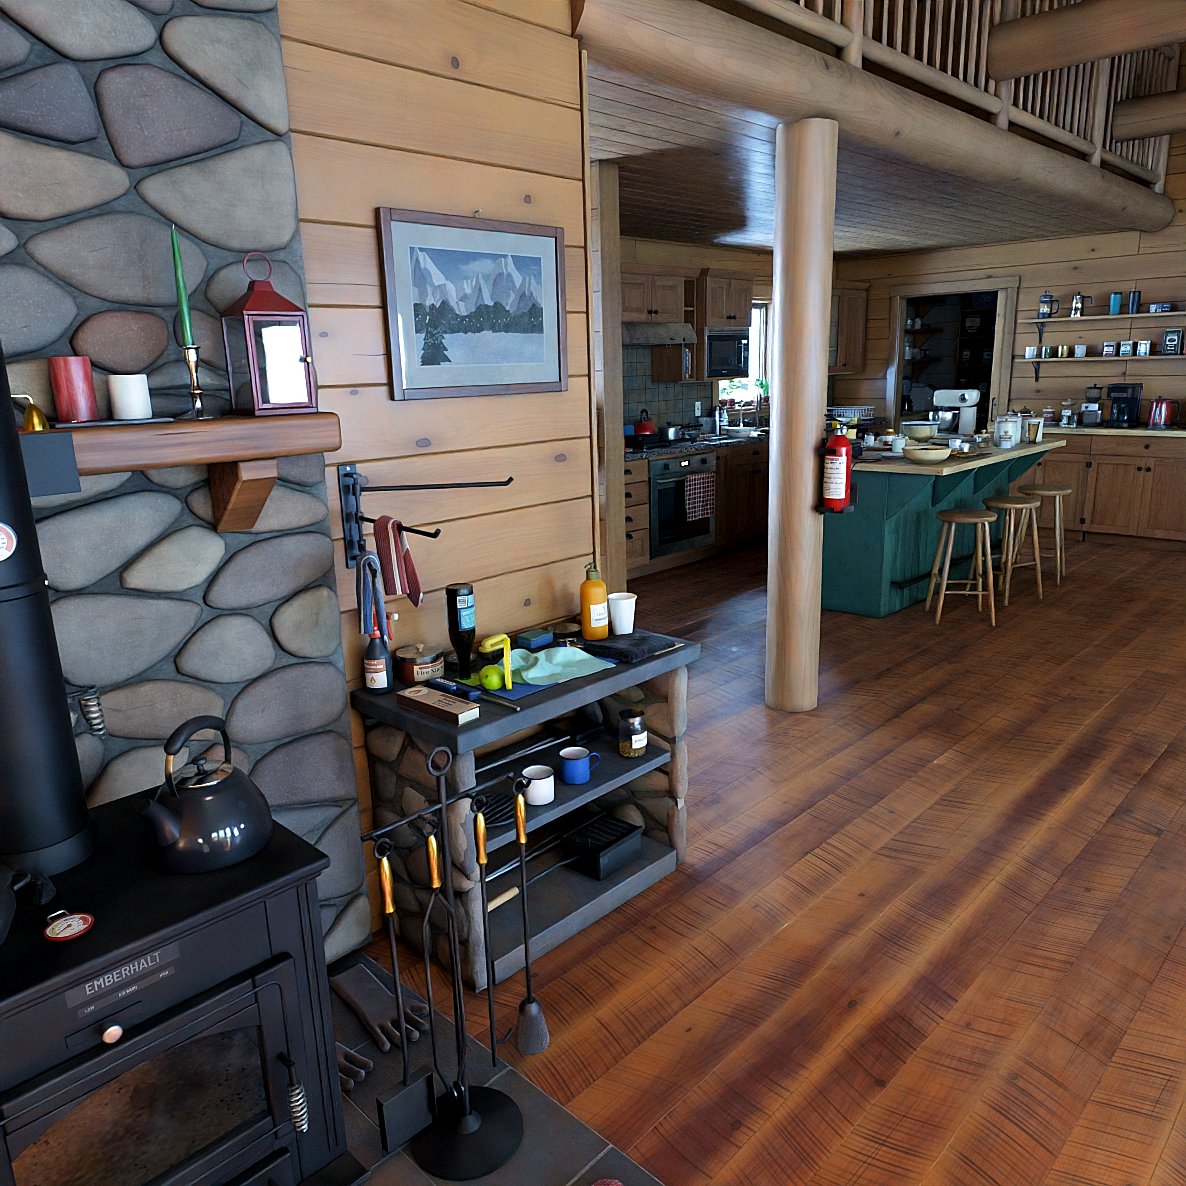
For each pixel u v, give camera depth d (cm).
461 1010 173.4
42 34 162.3
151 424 169.3
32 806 140.8
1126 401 718.9
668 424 675.8
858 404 902.8
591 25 255.4
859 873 275.4
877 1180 172.8
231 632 203.9
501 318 251.0
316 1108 154.9
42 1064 121.2
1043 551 709.2
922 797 321.5
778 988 226.2
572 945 245.3
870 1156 178.0
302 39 200.9
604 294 436.4
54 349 173.0
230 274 192.8
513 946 234.3
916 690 423.9
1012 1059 201.3
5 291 164.1
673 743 273.4
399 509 238.1
